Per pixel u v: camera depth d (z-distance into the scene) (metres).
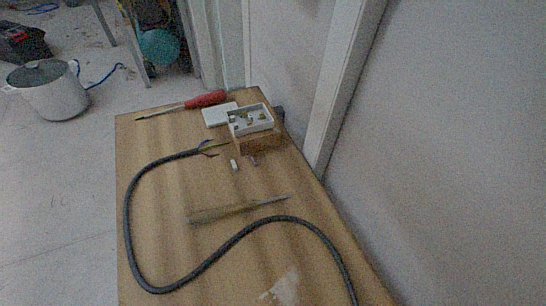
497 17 0.140
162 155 0.382
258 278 0.275
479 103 0.161
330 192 0.402
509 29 0.136
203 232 0.306
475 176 0.177
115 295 0.938
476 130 0.167
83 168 1.307
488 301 0.195
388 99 0.232
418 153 0.217
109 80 1.821
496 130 0.156
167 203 0.330
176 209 0.325
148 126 0.422
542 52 0.127
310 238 0.307
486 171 0.169
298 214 0.327
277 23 0.408
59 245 1.048
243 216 0.322
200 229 0.309
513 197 0.158
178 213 0.321
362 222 0.336
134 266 0.272
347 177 0.339
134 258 0.280
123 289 0.263
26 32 1.782
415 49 0.192
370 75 0.245
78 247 1.046
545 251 0.150
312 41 0.325
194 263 0.283
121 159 0.374
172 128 0.421
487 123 0.160
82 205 1.171
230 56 1.594
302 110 0.413
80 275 0.977
